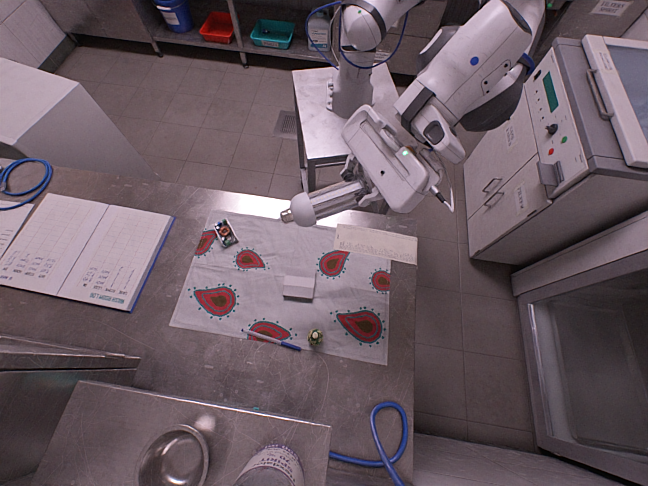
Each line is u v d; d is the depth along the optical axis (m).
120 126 2.087
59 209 0.801
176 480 0.341
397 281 0.752
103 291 0.709
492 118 0.471
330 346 0.680
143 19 2.150
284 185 1.908
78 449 0.355
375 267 0.766
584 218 1.153
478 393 1.419
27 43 2.090
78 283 0.715
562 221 1.195
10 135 1.071
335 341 0.685
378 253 0.783
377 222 0.825
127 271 0.732
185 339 0.679
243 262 0.762
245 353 0.670
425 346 1.505
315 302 0.723
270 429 0.369
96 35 2.302
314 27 2.082
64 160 1.244
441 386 1.428
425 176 0.414
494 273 1.686
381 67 1.208
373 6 0.718
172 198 0.840
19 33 2.033
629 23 1.700
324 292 0.734
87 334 0.678
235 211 0.828
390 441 0.605
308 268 0.743
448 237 1.777
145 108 2.168
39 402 0.385
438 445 1.073
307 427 0.371
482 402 1.403
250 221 0.814
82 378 0.450
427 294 1.622
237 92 2.266
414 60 2.094
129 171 1.579
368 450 0.597
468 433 1.348
